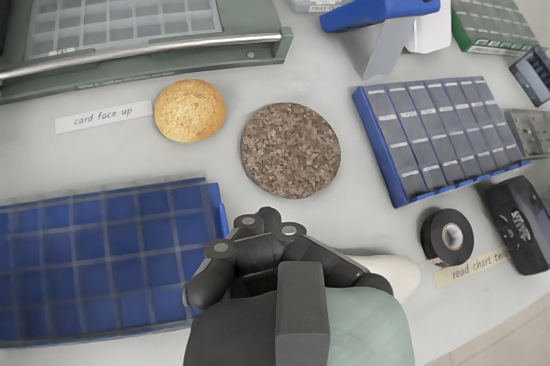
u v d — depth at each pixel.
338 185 0.374
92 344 0.273
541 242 0.343
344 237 0.356
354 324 0.105
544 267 0.342
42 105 0.335
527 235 0.355
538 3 0.795
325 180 0.357
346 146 0.392
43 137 0.324
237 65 0.392
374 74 0.429
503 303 0.369
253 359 0.097
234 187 0.350
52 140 0.325
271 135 0.362
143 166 0.337
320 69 0.422
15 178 0.304
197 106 0.332
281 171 0.350
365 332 0.104
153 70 0.362
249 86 0.393
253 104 0.386
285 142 0.362
